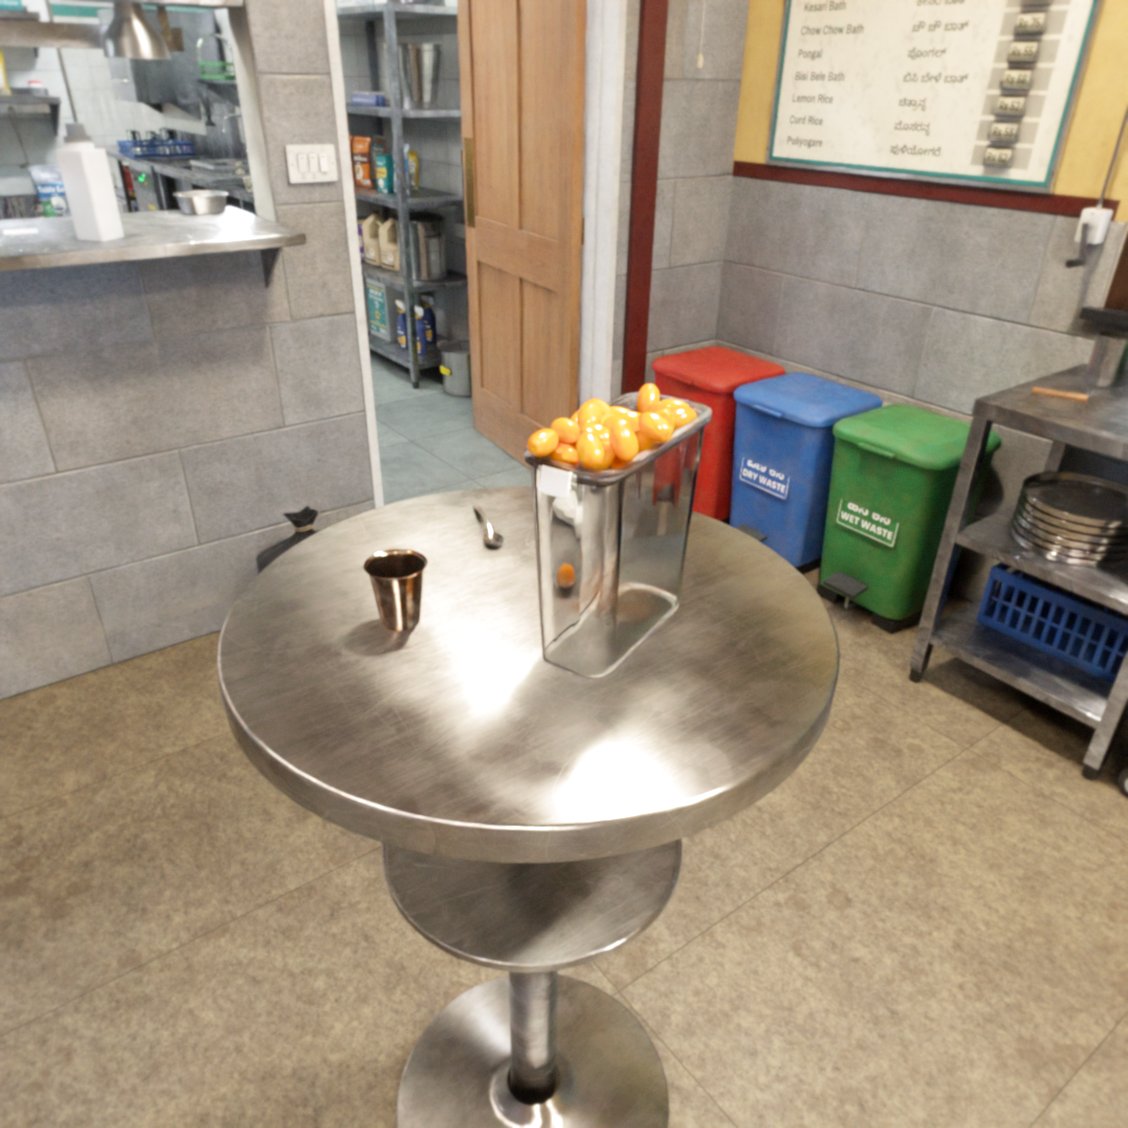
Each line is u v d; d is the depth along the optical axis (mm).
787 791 2188
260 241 2182
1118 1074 1583
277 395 2579
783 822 2097
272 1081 1547
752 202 3250
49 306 2148
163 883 1915
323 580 1078
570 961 1044
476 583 1077
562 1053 1556
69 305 2172
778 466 2958
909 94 2662
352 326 2630
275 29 2200
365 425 2788
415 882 1147
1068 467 2609
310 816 2091
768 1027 1646
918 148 2686
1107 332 2292
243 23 2187
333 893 1897
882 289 2927
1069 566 2181
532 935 1079
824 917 1862
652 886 1147
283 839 2028
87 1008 1662
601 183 3023
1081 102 2326
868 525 2730
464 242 4893
